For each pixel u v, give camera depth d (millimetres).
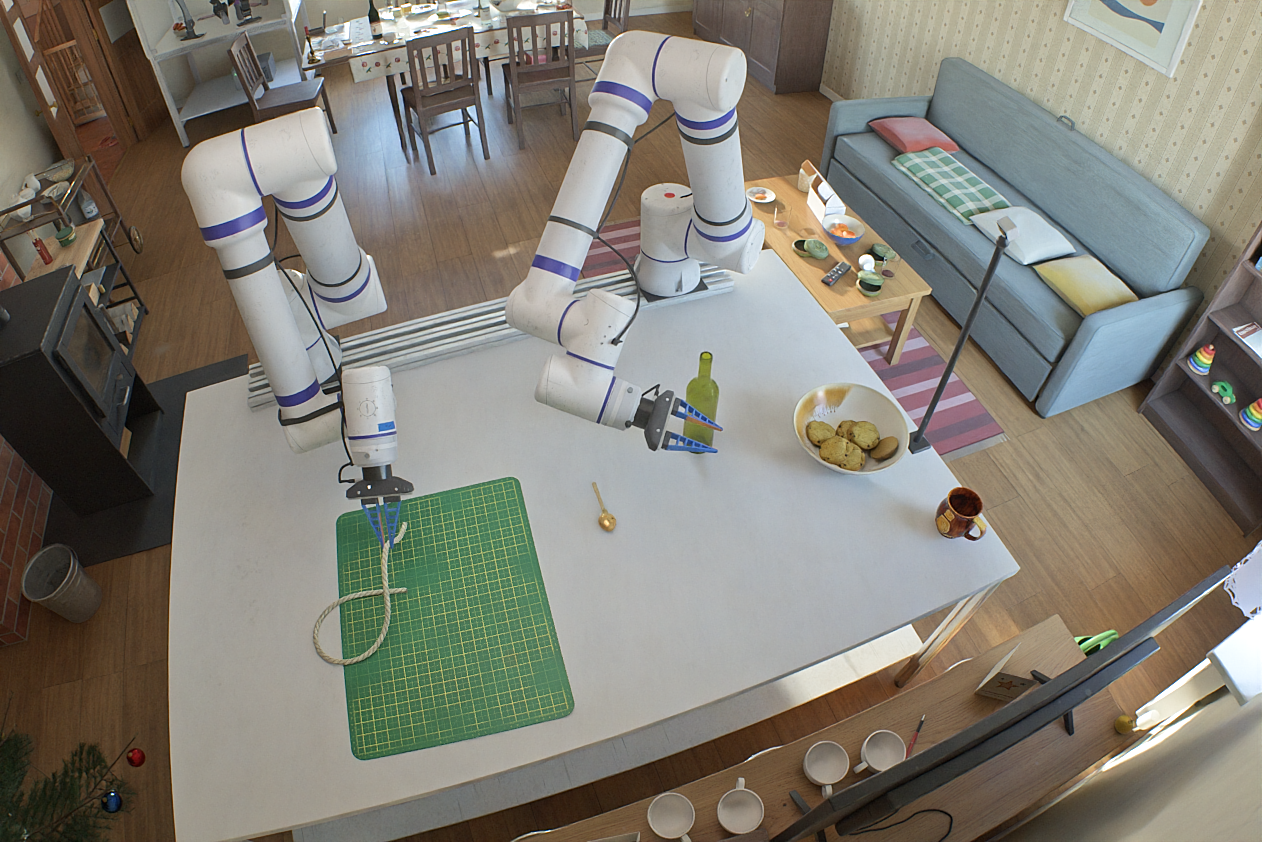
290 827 1101
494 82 5158
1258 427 2309
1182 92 2376
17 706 1892
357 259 1533
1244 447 2564
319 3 5203
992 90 3187
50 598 1942
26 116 3102
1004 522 2495
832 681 1880
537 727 1250
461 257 3547
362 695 1273
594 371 1320
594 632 1381
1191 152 2445
